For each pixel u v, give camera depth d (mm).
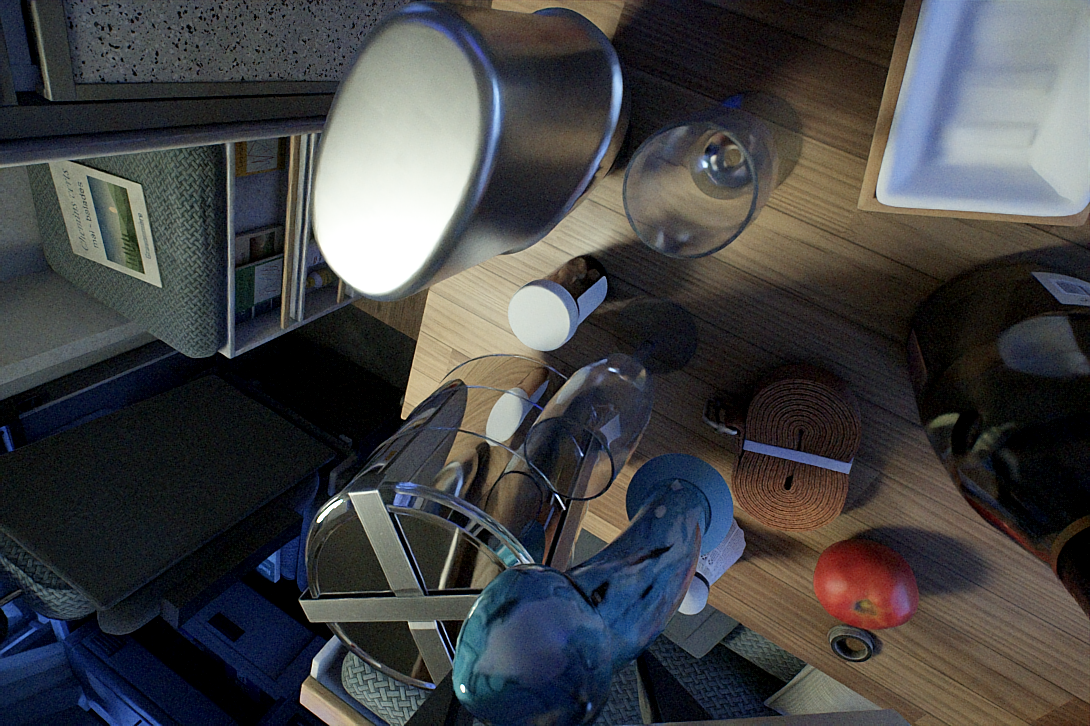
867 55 310
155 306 1220
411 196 218
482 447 304
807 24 316
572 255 434
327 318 1800
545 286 360
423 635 294
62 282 1368
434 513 262
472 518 264
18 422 1309
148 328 1271
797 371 385
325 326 1819
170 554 1047
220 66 901
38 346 1193
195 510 1140
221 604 1957
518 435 326
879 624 391
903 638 449
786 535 455
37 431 1367
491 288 478
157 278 1169
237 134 960
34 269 1362
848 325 371
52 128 744
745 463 417
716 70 343
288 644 1919
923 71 269
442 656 297
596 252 425
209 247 1124
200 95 892
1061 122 268
